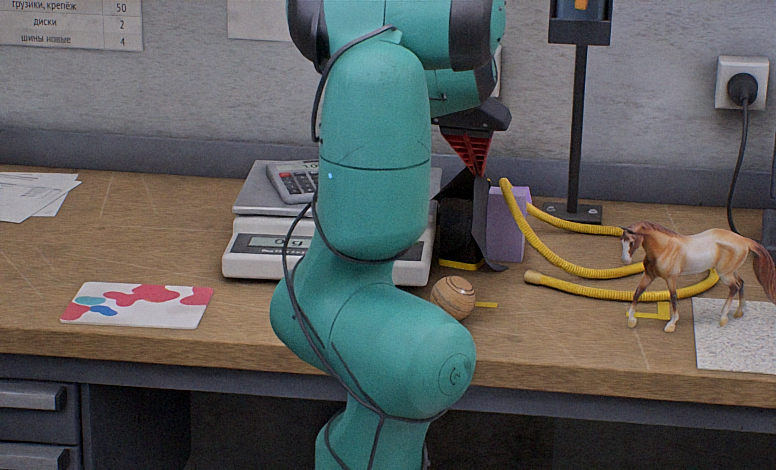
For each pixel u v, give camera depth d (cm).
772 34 271.0
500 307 237.7
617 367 220.1
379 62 169.3
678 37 272.9
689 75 274.6
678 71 274.6
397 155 170.7
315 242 177.7
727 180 277.0
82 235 260.7
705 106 275.9
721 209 277.7
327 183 173.7
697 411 224.1
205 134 287.9
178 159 287.4
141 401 263.8
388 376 173.2
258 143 285.3
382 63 169.3
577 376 220.9
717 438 294.4
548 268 251.8
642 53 274.4
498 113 233.2
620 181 279.2
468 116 234.0
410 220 173.9
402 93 169.6
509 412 227.4
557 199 280.7
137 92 286.9
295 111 284.6
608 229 264.7
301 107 284.3
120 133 289.7
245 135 287.1
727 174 276.7
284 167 261.6
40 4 283.9
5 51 287.5
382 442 179.4
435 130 282.6
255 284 243.7
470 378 175.8
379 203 171.9
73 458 237.5
